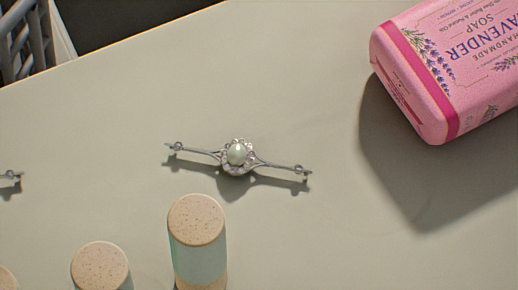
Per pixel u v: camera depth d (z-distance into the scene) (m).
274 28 0.608
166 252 0.560
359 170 0.577
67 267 0.556
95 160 0.578
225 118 0.588
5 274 0.485
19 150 0.580
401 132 0.585
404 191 0.573
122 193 0.572
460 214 0.568
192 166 0.577
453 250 0.561
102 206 0.569
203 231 0.493
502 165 0.579
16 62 0.882
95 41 1.587
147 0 1.613
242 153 0.568
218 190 0.572
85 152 0.580
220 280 0.535
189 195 0.500
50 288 0.552
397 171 0.577
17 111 0.589
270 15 0.611
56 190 0.572
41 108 0.589
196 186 0.573
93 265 0.487
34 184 0.573
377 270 0.557
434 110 0.557
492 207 0.570
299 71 0.598
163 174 0.576
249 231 0.564
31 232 0.563
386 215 0.568
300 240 0.563
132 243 0.561
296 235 0.564
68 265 0.557
